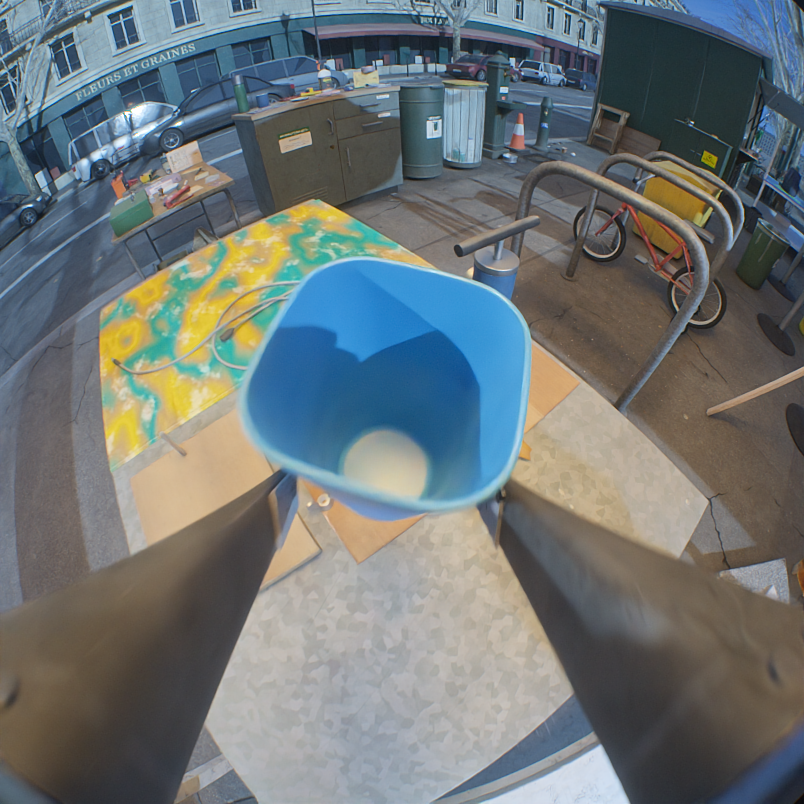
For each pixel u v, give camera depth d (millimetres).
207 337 476
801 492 902
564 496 322
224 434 369
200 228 2090
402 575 292
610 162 1163
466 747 196
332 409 137
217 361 456
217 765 413
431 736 205
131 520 326
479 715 213
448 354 117
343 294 102
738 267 1892
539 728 484
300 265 576
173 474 342
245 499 70
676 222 674
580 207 2388
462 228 2137
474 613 267
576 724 473
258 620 270
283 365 90
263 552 69
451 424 138
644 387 1334
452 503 63
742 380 1314
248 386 74
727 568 834
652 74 2421
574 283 1764
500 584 280
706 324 1413
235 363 451
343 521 321
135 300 581
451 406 134
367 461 167
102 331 537
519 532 69
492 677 232
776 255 1469
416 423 163
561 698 211
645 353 1447
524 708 211
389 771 186
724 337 1499
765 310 1664
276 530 79
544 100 2870
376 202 2448
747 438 1123
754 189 4003
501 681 229
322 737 207
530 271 1831
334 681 238
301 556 291
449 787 173
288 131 1684
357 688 234
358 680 239
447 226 2159
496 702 218
